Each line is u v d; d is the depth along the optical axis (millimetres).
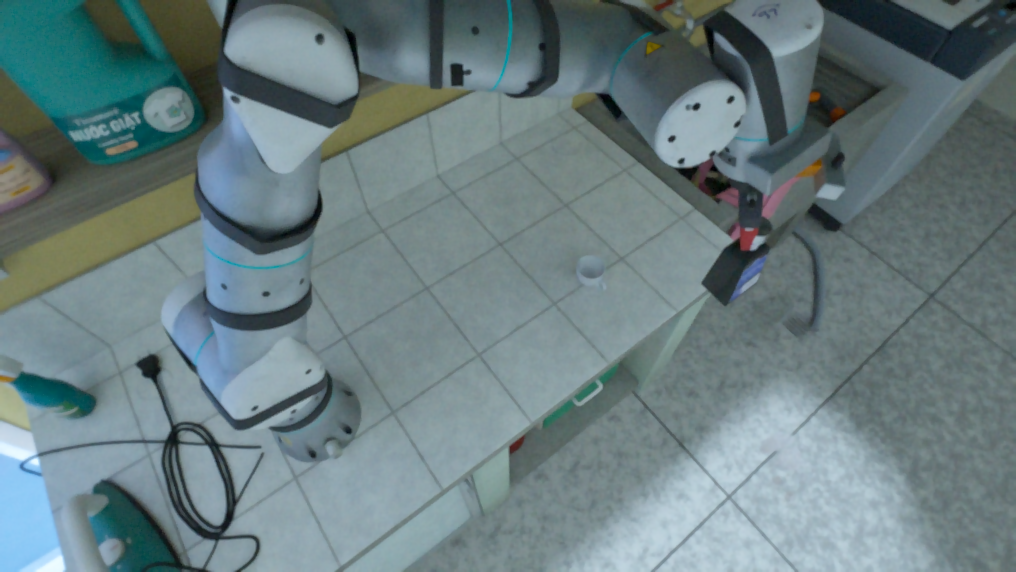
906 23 1616
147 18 637
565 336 1089
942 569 1554
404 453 955
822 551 1581
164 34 761
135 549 809
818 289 2072
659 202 1294
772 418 1808
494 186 1319
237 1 413
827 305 2061
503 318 1111
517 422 989
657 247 1218
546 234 1236
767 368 1911
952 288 2110
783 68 495
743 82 520
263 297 528
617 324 1106
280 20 366
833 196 625
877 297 2083
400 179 1261
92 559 734
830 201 2154
